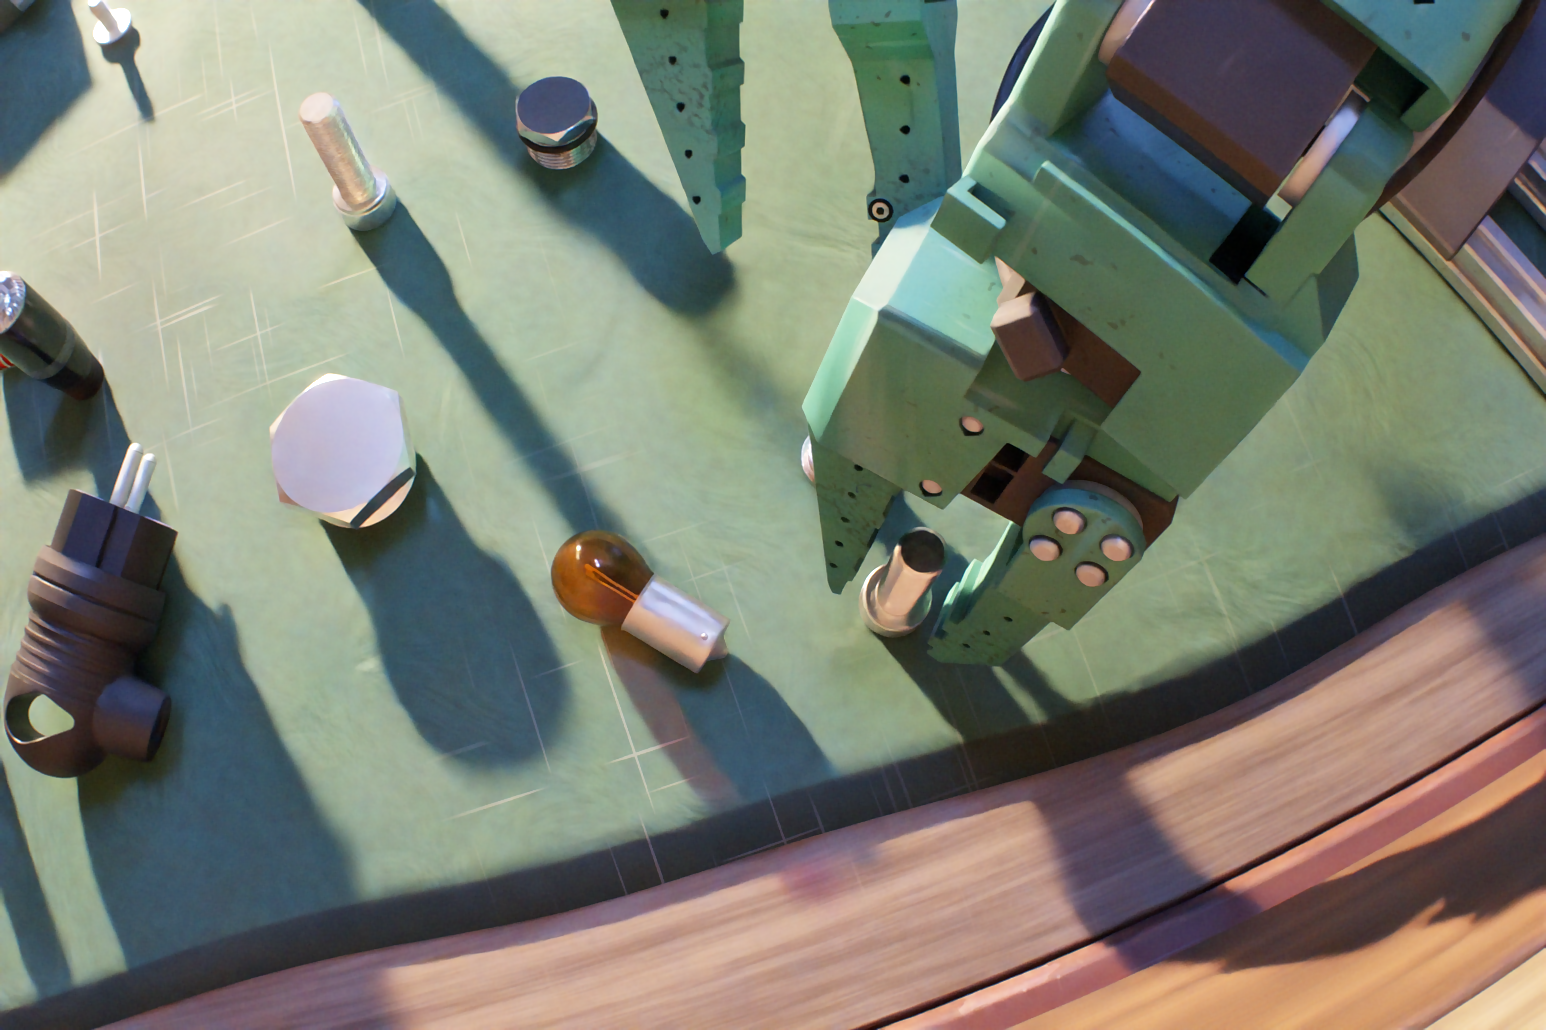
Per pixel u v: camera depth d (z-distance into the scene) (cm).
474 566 30.8
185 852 28.7
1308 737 29.6
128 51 35.9
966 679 30.0
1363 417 31.9
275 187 34.1
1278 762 29.4
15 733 26.9
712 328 32.6
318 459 29.4
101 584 27.0
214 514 31.2
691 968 28.2
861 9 20.6
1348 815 29.2
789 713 29.8
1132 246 16.6
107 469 31.6
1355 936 19.9
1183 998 21.6
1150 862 28.8
